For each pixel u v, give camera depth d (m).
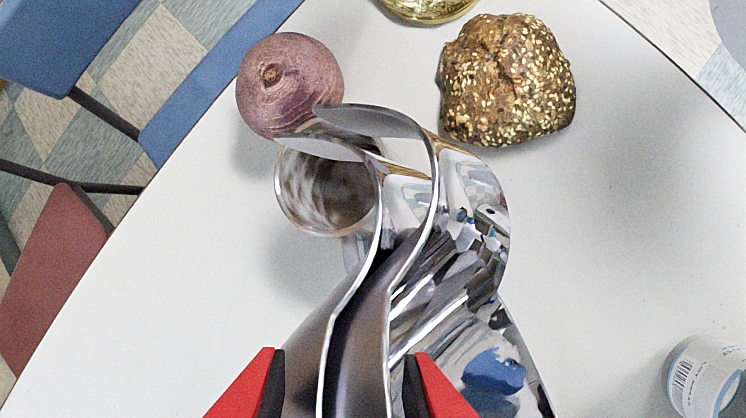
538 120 0.411
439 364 0.167
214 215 0.497
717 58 1.087
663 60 0.419
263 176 0.490
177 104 0.840
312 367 0.108
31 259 0.888
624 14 1.152
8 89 1.605
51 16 0.573
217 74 0.828
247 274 0.482
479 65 0.417
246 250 0.485
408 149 0.462
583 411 0.402
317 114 0.150
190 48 1.412
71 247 0.864
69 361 0.523
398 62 0.473
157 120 0.846
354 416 0.097
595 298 0.412
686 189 0.403
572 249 0.421
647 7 1.140
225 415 0.078
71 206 0.875
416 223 0.145
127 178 1.410
